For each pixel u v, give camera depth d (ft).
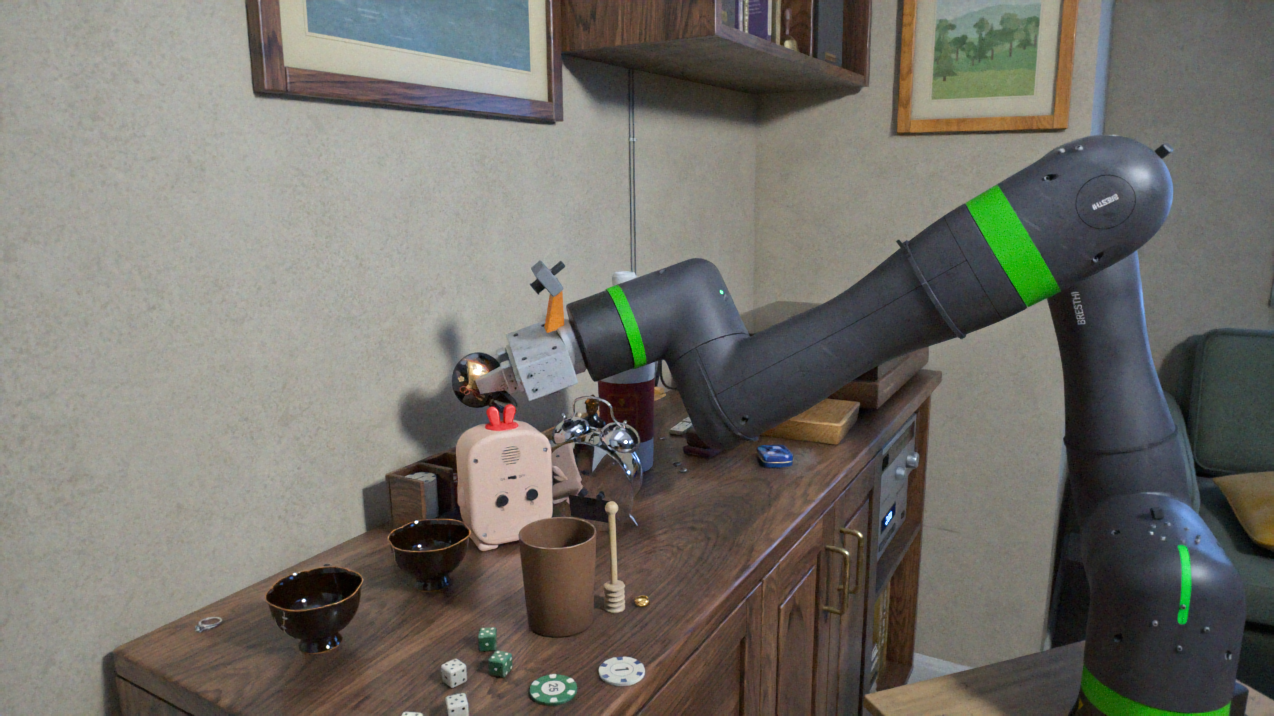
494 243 3.872
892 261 2.806
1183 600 2.537
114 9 2.340
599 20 3.957
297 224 2.940
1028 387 5.734
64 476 2.344
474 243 3.753
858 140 6.014
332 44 2.957
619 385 3.755
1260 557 5.587
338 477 3.205
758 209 6.502
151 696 2.366
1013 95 5.421
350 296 3.174
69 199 2.289
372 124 3.187
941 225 2.715
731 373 3.034
